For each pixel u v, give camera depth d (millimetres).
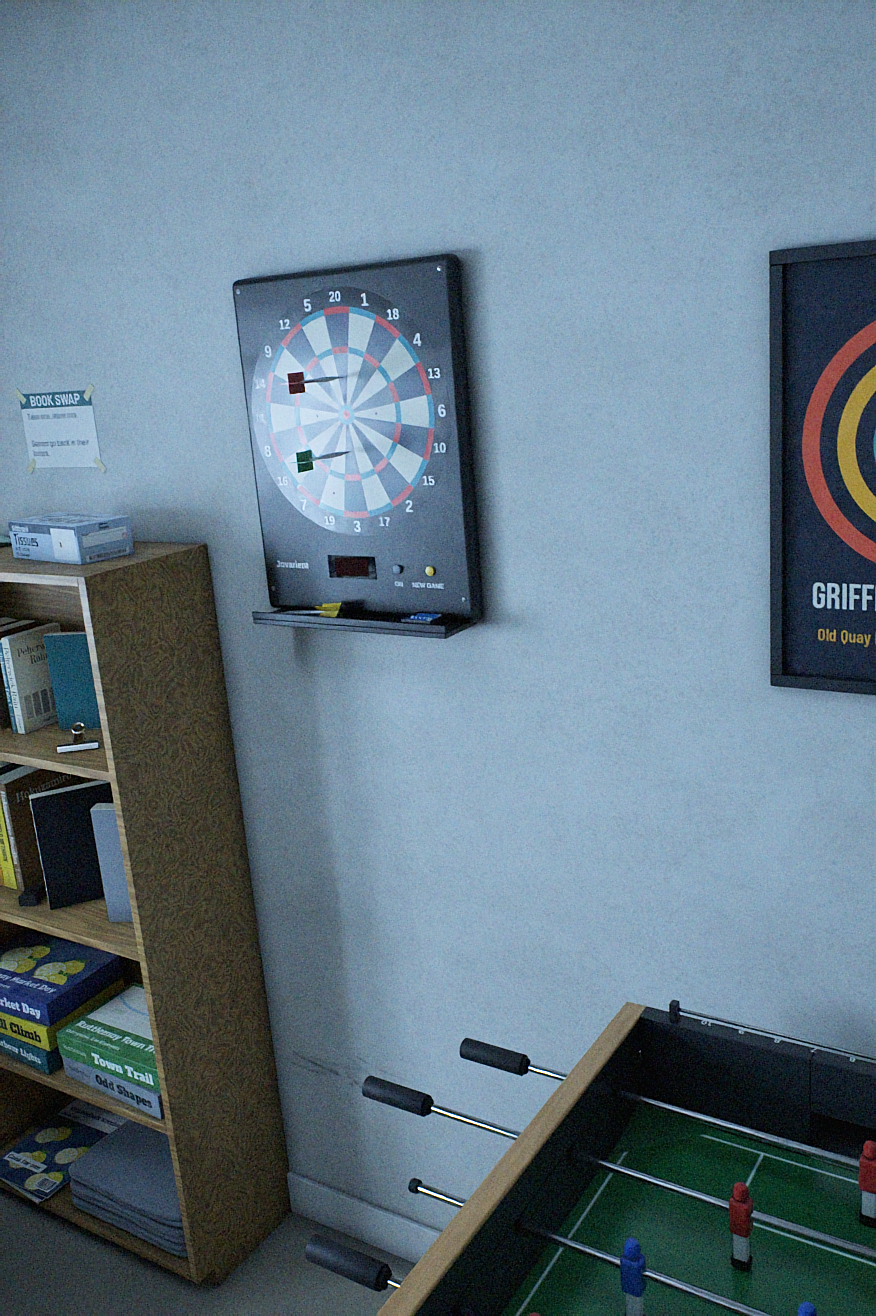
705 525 1683
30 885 2496
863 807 1670
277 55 1853
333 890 2283
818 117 1464
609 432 1724
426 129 1750
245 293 1967
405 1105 1683
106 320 2201
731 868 1808
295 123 1868
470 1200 1390
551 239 1692
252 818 2351
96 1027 2453
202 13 1906
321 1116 2482
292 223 1922
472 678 1973
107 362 2228
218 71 1920
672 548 1720
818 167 1479
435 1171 2341
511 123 1678
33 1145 2768
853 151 1453
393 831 2159
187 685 2200
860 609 1591
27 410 2382
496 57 1664
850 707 1641
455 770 2044
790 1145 1539
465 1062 2217
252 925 2413
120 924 2307
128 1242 2461
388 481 1914
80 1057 2421
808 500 1589
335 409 1932
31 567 2108
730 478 1646
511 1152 1465
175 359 2135
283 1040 2482
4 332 2359
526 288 1733
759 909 1801
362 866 2224
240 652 2245
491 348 1790
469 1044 1794
